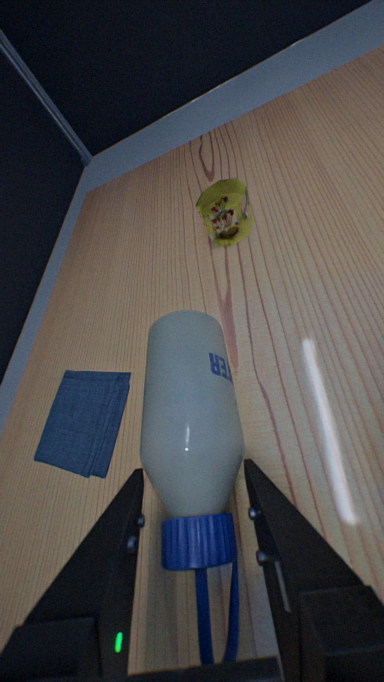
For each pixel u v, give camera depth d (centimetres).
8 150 45.0
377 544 14.5
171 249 34.6
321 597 7.3
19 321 41.5
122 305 33.5
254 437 19.7
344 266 23.0
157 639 16.6
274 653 14.3
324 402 18.8
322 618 6.8
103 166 59.8
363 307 20.7
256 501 12.2
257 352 22.8
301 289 23.8
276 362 21.6
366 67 35.0
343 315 21.1
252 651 14.6
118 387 27.1
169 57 49.2
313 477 17.1
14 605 21.5
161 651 16.3
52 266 47.4
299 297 23.5
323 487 16.6
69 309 38.2
